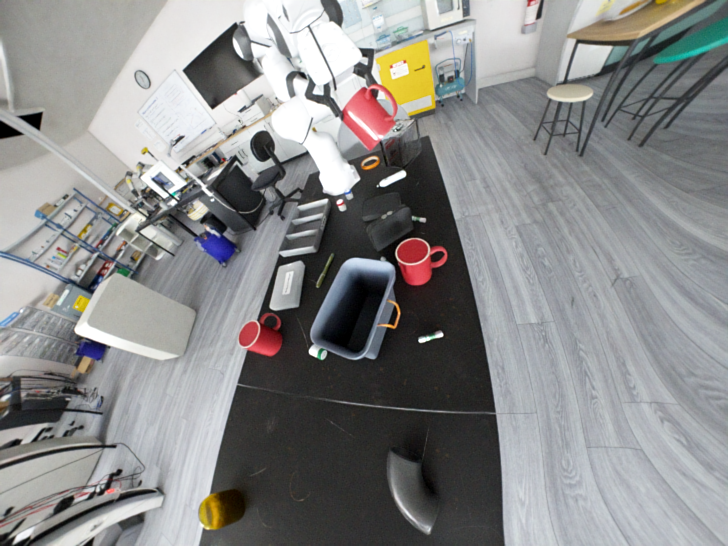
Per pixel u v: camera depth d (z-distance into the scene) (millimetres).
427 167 765
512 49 2044
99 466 1492
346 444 389
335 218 811
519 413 783
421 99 2327
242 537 335
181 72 2566
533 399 787
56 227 2751
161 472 1239
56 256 2808
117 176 3865
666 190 918
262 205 2814
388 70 2109
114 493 930
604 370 706
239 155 3410
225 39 2196
